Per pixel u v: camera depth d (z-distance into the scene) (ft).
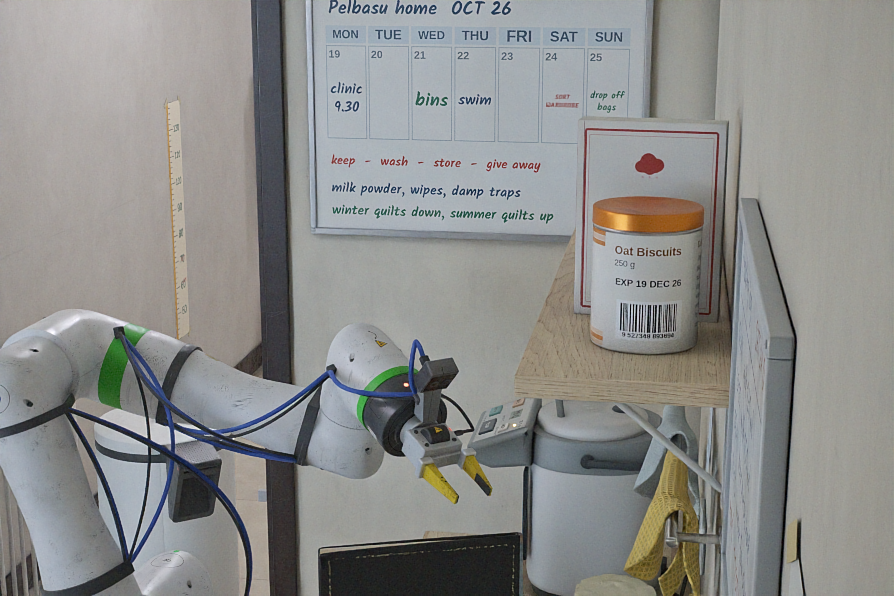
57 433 6.111
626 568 4.966
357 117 8.703
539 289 8.812
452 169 8.681
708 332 4.611
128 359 6.503
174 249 17.235
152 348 6.534
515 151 8.589
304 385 9.233
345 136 8.744
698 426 8.853
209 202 18.463
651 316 4.319
